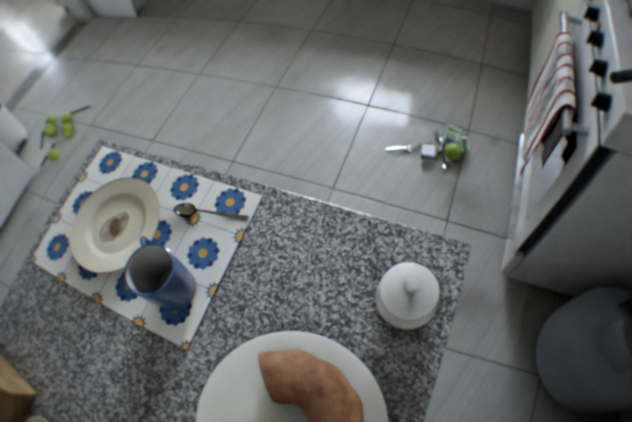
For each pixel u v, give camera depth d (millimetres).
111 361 568
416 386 520
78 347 582
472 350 1236
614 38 664
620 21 689
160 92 1916
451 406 1163
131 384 550
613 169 697
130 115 1866
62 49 2265
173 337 578
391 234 627
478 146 1591
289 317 581
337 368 503
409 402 511
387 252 614
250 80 1880
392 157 1600
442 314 562
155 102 1886
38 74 2176
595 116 702
